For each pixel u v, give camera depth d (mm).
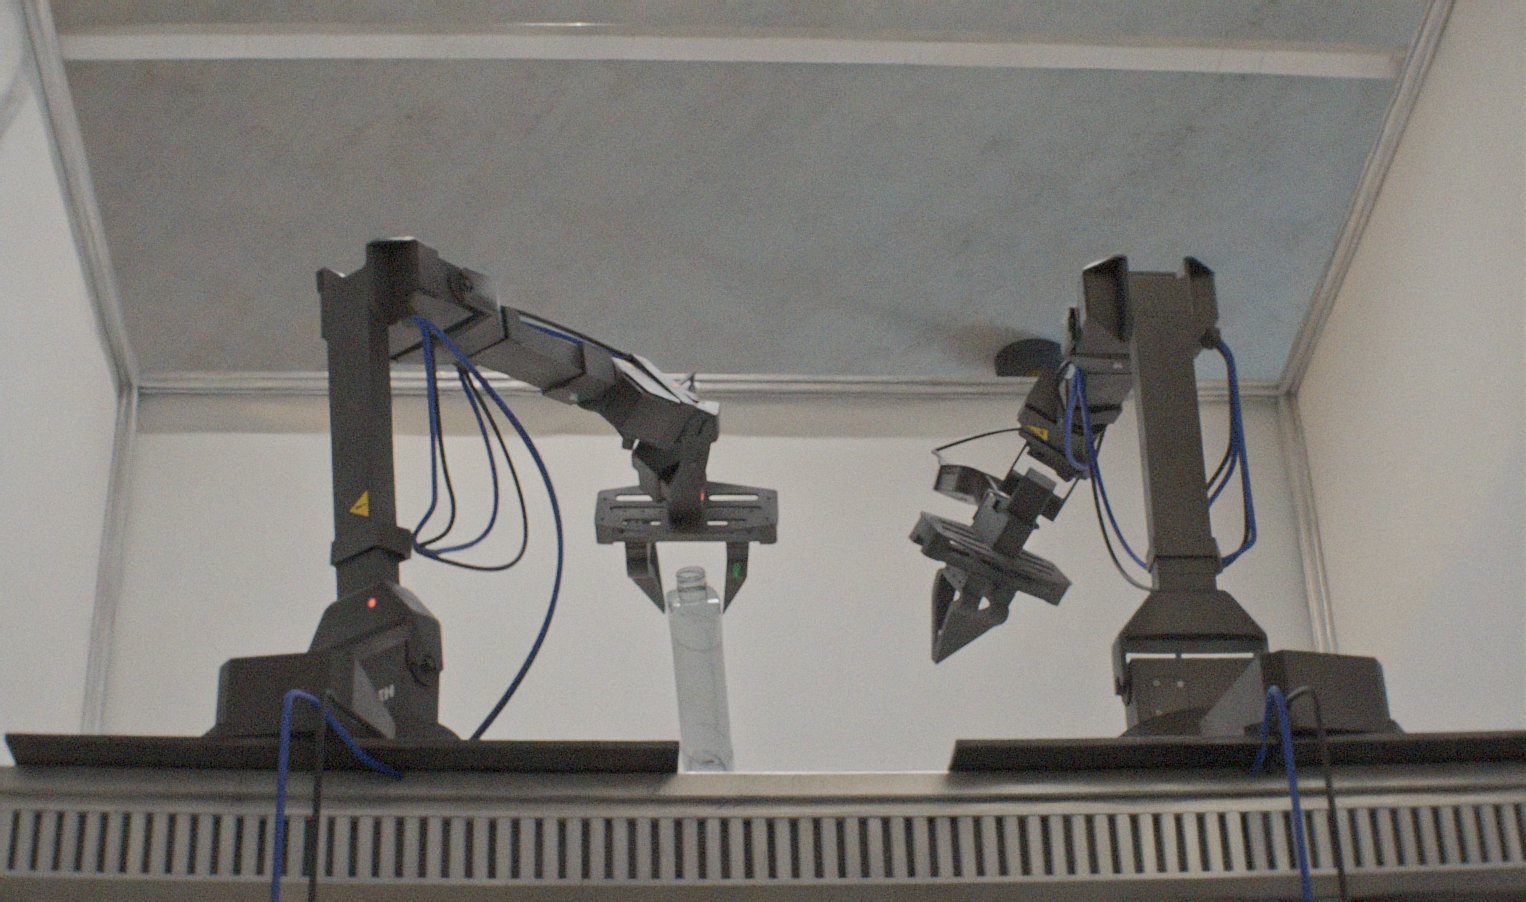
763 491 2117
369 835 1358
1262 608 2865
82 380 2681
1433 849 1391
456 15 3427
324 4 3395
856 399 2982
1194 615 1671
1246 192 3818
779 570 2853
